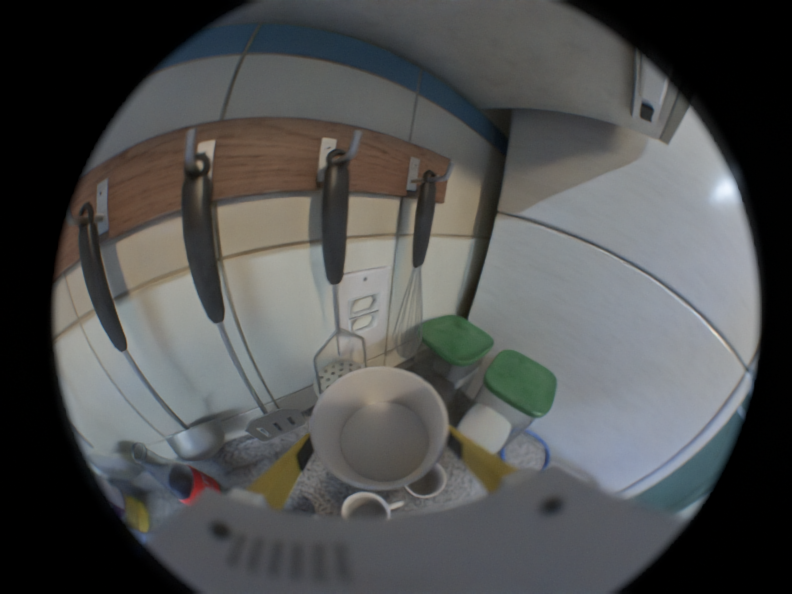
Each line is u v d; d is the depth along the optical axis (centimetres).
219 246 11.4
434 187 18.7
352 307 23.9
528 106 14.6
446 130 19.8
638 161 8.5
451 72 11.9
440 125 18.8
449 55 8.5
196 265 7.9
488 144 26.2
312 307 21.0
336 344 25.9
